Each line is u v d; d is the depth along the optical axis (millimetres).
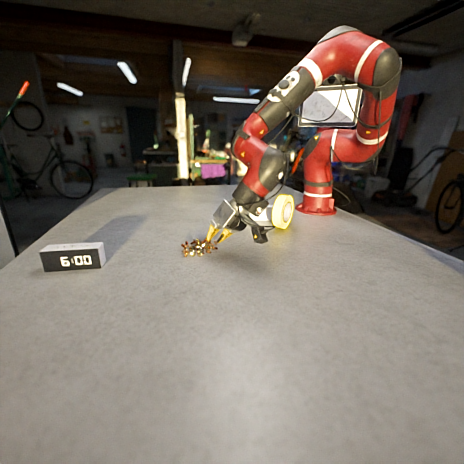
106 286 597
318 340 452
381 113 768
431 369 399
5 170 2824
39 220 3483
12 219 3497
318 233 964
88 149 8580
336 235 948
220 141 14206
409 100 4701
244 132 710
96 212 1159
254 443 297
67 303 534
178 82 3619
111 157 8968
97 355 410
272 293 585
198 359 407
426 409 339
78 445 291
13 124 4368
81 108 8527
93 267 671
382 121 804
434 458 287
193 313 513
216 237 903
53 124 8481
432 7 2480
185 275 652
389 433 311
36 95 4314
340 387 367
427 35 3496
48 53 4177
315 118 1138
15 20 2969
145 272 662
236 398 348
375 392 361
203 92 7631
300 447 294
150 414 326
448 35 3480
